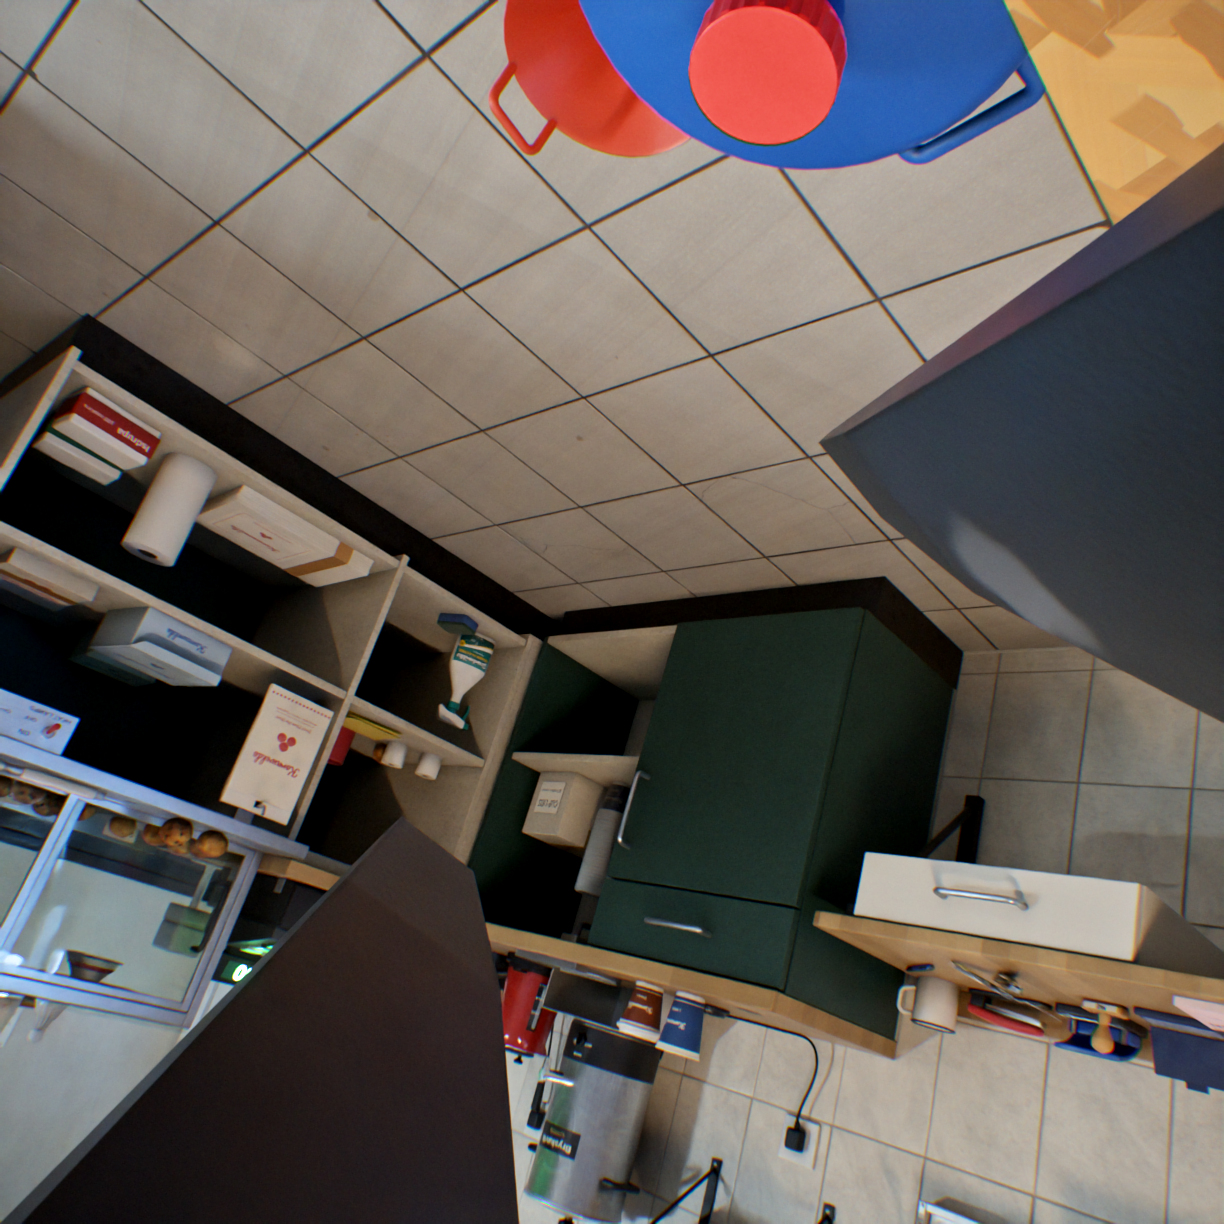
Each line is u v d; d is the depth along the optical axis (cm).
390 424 214.8
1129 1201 171.0
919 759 220.1
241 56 136.0
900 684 216.4
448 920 9.3
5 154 169.8
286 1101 6.7
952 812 221.6
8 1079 351.7
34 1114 356.7
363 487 247.6
